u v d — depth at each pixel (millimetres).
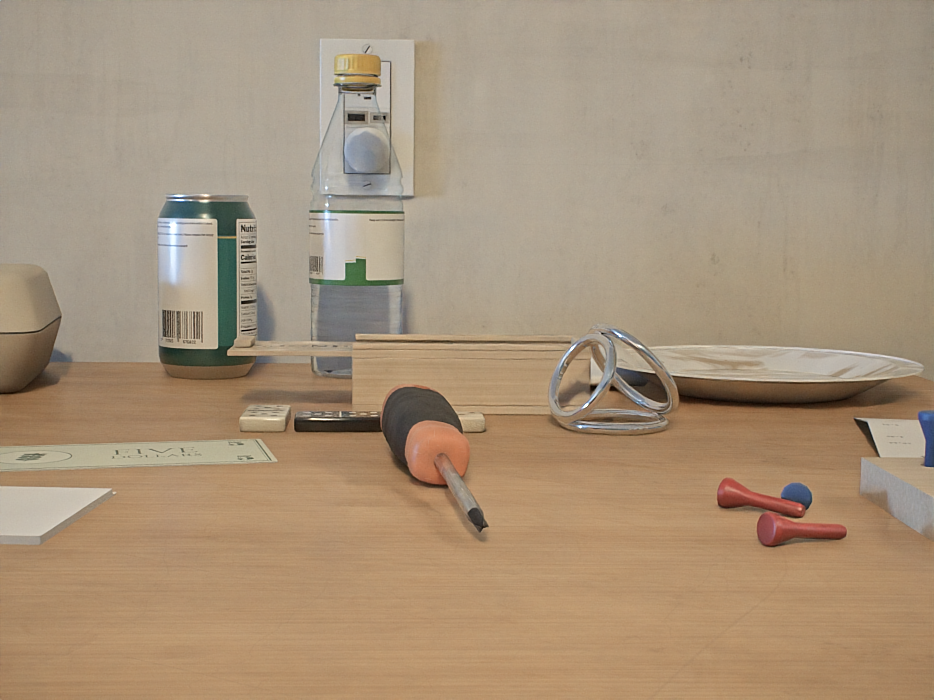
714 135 1135
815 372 1014
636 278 1143
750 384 889
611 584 483
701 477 670
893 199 1146
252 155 1120
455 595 467
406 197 1129
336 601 459
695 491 638
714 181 1138
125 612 444
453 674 390
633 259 1141
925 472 600
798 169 1140
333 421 783
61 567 497
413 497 618
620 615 447
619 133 1131
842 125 1138
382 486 640
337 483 646
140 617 439
